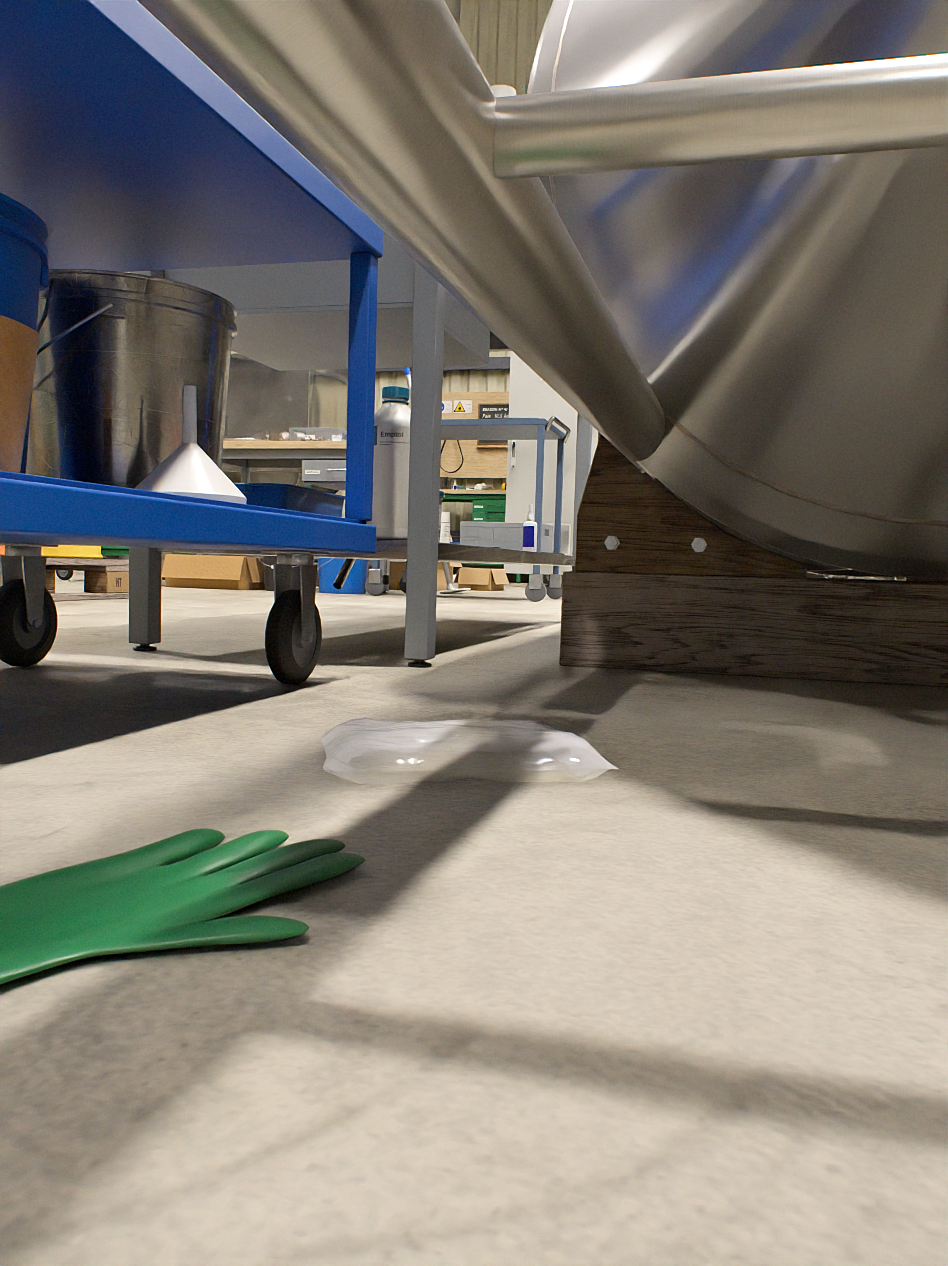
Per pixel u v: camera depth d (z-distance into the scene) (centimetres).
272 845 54.6
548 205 52.5
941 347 96.1
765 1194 26.3
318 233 125.6
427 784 73.9
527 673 152.9
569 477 792.6
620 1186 26.4
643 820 65.2
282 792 70.0
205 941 40.7
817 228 92.9
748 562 157.8
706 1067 32.9
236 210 118.2
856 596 153.4
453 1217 25.0
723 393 114.0
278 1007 36.4
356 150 35.6
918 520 115.6
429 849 57.1
